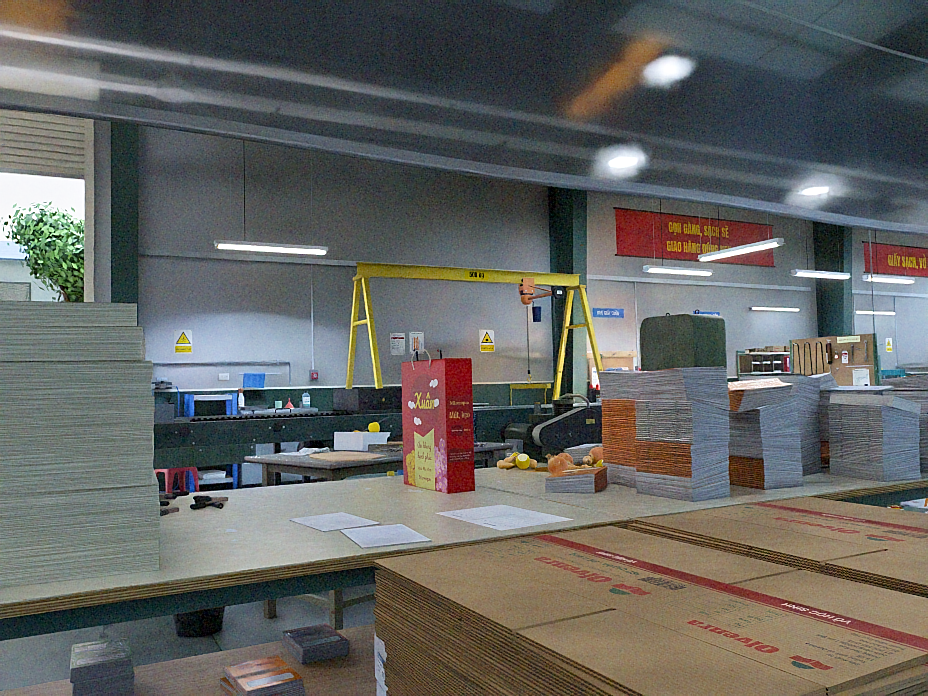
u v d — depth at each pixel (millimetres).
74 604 1422
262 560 1655
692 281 12702
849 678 846
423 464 2758
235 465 8681
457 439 2636
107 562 1550
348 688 2409
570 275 10337
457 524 2026
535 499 2428
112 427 1561
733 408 2592
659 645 968
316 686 2431
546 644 982
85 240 8386
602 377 2786
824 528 1626
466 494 2576
